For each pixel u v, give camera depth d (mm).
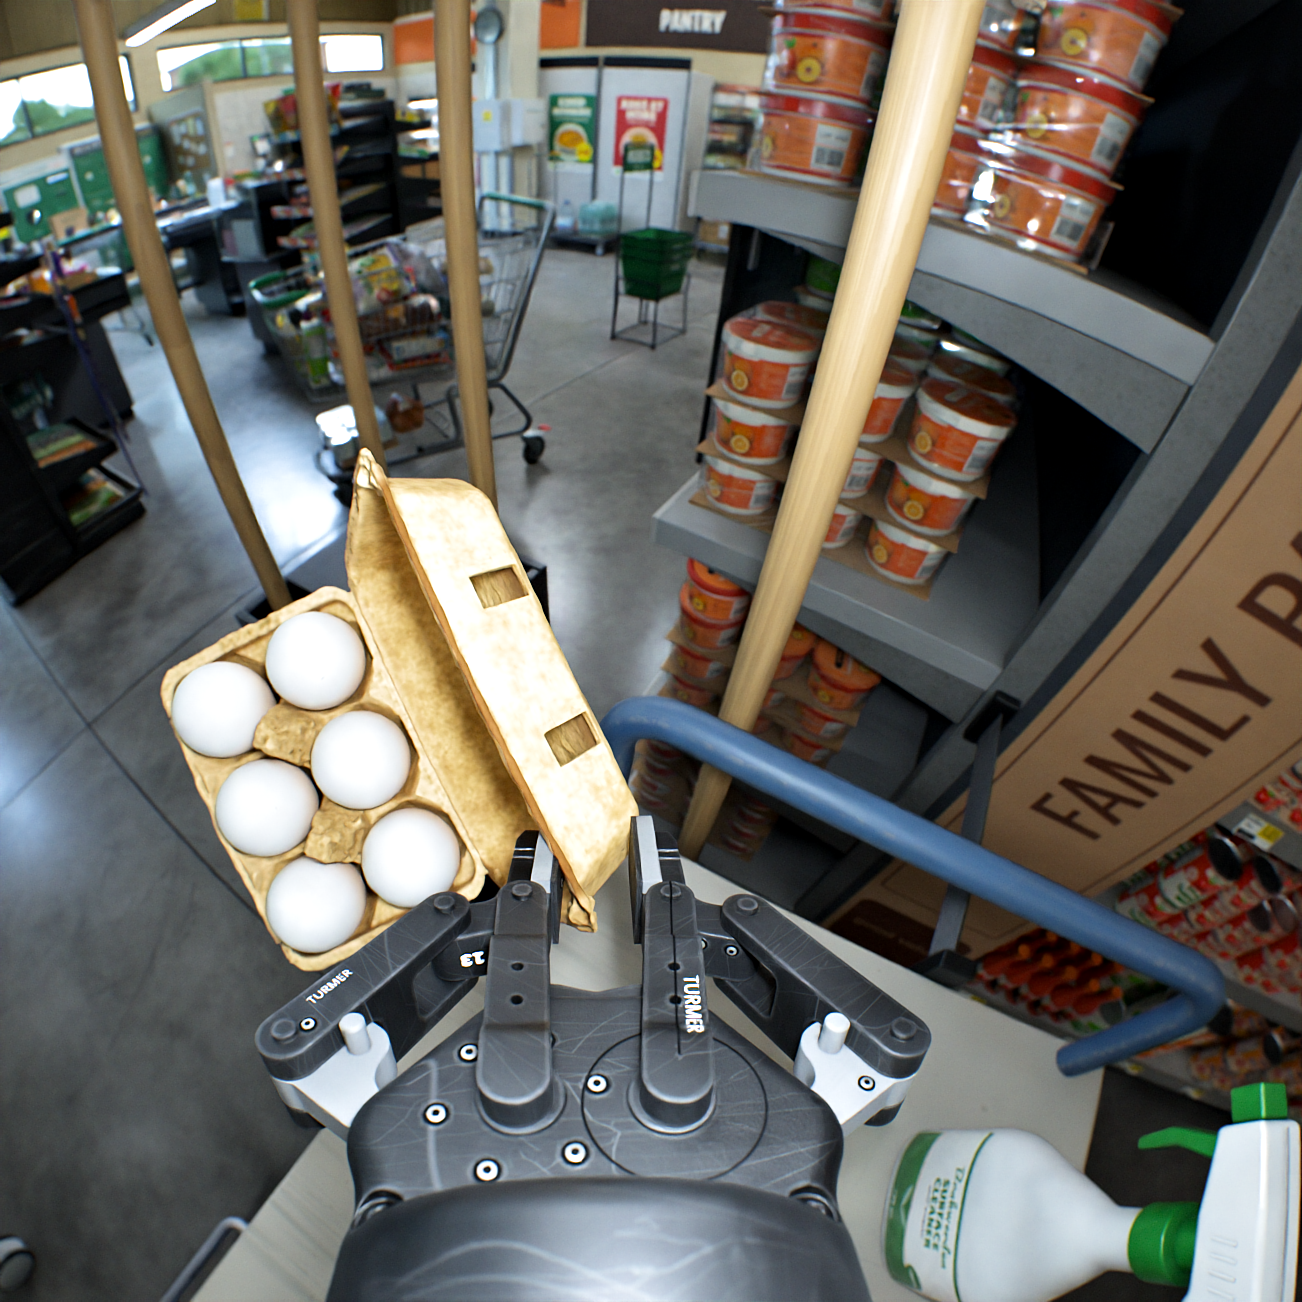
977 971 984
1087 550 421
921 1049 93
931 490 507
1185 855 655
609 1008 106
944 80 115
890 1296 248
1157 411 321
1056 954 928
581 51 6088
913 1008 377
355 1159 71
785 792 305
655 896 140
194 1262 261
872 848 840
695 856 531
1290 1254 79
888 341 185
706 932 134
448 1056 91
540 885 142
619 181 4986
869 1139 317
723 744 313
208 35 4500
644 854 159
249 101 5641
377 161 2140
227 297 3640
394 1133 75
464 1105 82
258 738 205
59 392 2184
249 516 488
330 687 223
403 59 6958
